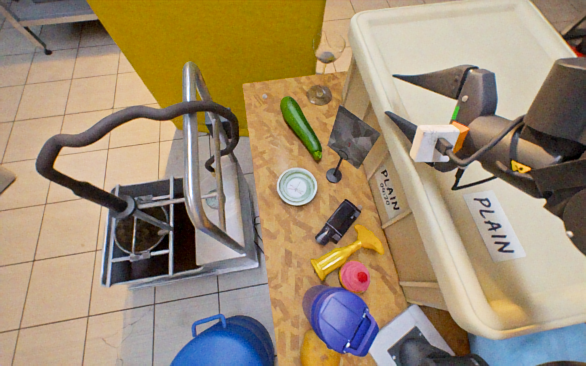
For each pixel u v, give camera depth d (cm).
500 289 32.4
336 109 70.0
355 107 61.2
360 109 58.3
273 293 51.8
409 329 48.4
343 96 68.9
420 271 43.3
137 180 138.8
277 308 50.8
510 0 53.3
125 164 142.4
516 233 35.2
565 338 47.1
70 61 172.3
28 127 151.4
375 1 200.0
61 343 108.9
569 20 193.4
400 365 45.8
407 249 46.7
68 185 42.6
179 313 113.8
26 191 135.7
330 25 188.7
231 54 95.8
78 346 108.6
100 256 123.0
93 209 132.1
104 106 157.9
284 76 102.9
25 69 169.1
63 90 162.5
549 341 46.4
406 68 47.0
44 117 154.5
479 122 25.1
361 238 51.6
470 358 35.7
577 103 17.0
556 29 189.5
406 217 45.1
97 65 171.1
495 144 21.4
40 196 134.7
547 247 34.5
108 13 85.8
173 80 112.2
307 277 53.1
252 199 135.1
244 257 81.0
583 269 33.5
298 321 49.9
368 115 54.3
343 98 67.6
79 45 178.2
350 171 62.7
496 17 52.8
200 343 74.9
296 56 93.4
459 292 31.5
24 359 106.6
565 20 193.3
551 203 19.6
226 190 88.1
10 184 137.1
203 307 114.8
